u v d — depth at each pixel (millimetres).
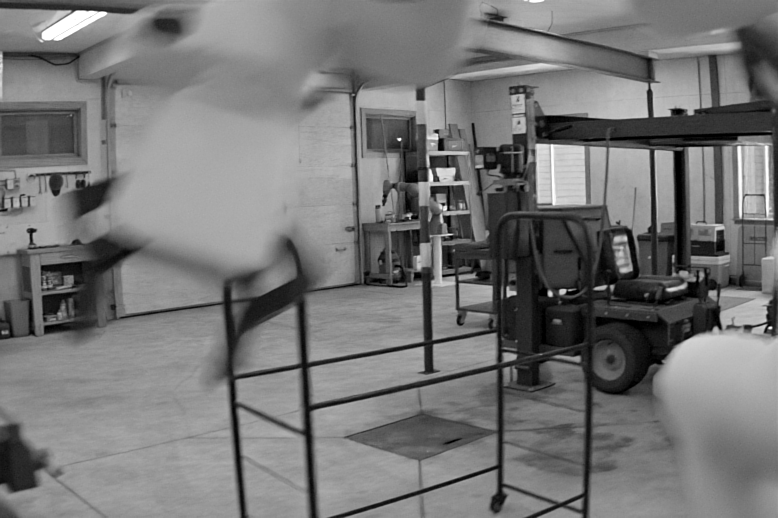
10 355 6936
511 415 4826
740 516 624
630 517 3190
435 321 8299
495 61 9506
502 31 6484
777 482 650
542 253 5651
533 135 5334
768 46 637
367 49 535
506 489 3623
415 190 11210
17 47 7733
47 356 6897
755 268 9812
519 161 5225
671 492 3417
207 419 4916
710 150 10208
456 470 3914
